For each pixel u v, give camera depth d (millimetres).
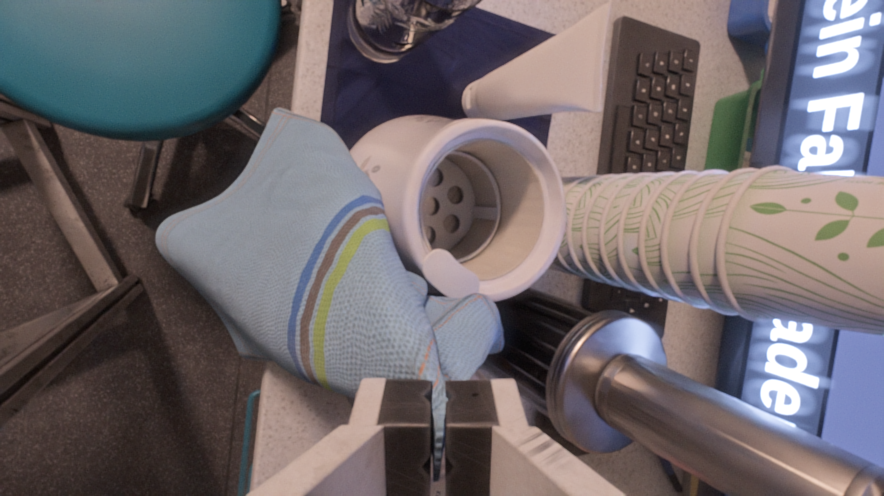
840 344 245
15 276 888
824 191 189
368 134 323
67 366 935
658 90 473
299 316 151
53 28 468
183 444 1036
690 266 230
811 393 255
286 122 325
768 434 194
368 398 86
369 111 369
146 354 989
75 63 477
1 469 908
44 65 469
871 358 233
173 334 1006
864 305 173
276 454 367
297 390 369
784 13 289
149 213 966
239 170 1027
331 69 354
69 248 917
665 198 253
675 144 495
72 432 949
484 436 79
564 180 350
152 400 1002
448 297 236
